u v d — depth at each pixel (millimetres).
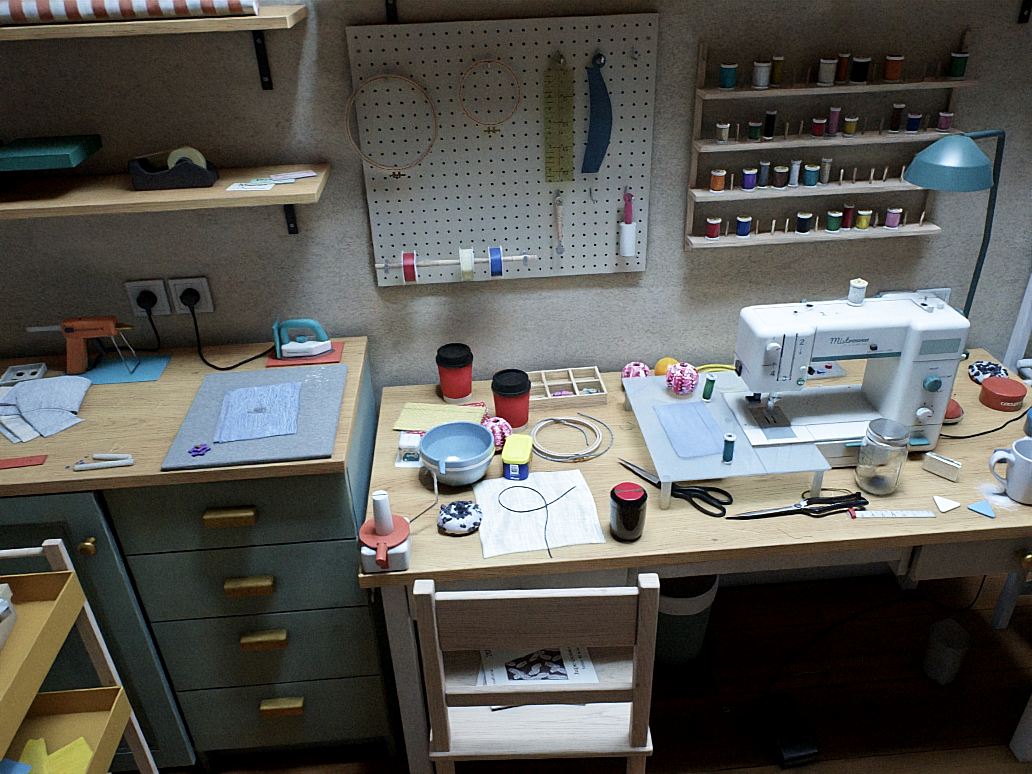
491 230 1759
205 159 1655
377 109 1613
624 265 1824
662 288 1880
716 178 1695
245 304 1822
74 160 1461
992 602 2279
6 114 1583
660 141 1707
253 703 1764
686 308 1911
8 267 1738
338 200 1718
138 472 1419
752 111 1689
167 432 1530
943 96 1704
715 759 1885
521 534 1452
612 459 1645
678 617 2012
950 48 1655
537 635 1283
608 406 1823
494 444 1576
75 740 1514
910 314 1506
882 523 1448
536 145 1673
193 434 1499
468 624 1270
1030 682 2042
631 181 1727
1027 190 1826
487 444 1617
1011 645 2145
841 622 2228
